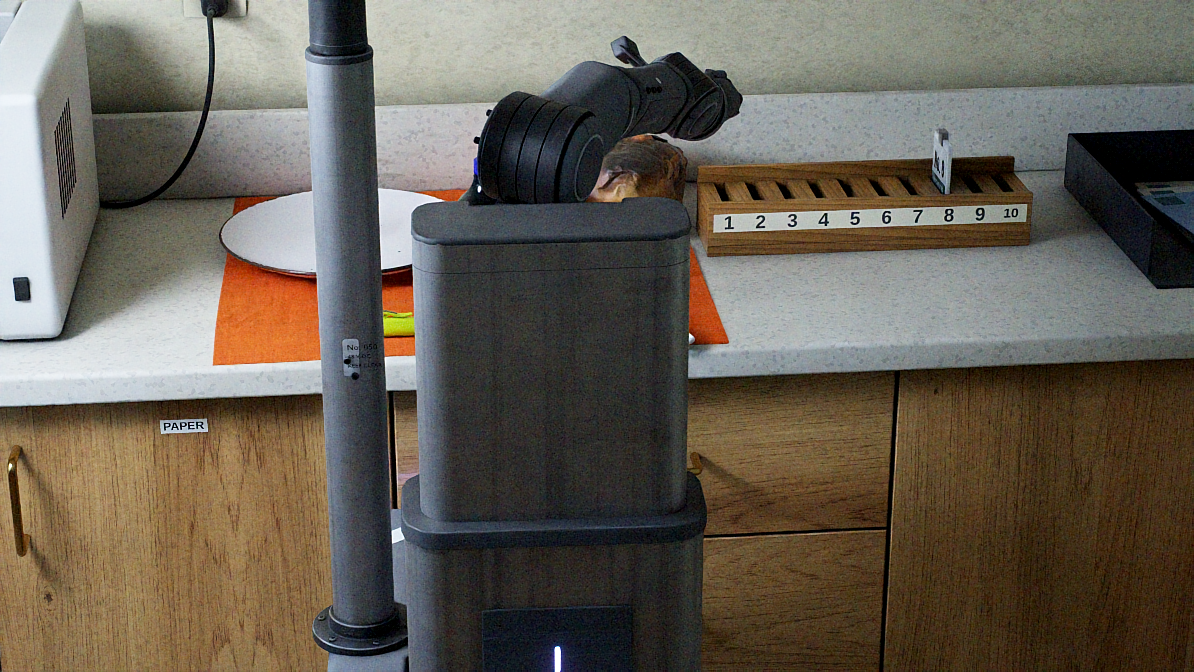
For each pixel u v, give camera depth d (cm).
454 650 178.0
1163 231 248.1
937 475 229.2
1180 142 262.4
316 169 176.8
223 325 223.7
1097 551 234.5
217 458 220.4
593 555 175.6
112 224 251.3
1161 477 232.0
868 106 263.3
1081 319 225.4
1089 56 268.3
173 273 237.2
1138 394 228.1
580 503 175.5
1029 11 265.4
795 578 232.1
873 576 232.9
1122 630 238.5
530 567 175.7
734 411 224.2
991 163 249.3
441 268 167.4
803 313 226.9
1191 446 231.0
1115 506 232.7
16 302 217.3
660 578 176.8
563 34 260.7
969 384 225.7
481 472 173.9
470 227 168.8
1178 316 226.2
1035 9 265.4
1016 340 221.4
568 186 179.9
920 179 247.6
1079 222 252.0
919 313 226.9
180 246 244.8
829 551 231.3
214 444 219.8
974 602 235.3
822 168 247.5
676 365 172.1
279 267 234.8
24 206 213.8
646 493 175.5
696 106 208.2
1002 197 242.6
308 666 230.1
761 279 235.6
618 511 176.0
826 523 230.0
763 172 246.9
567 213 171.7
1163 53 269.1
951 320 225.2
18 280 215.9
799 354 219.6
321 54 173.0
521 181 180.2
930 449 228.0
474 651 178.2
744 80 265.1
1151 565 235.8
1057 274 237.0
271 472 221.6
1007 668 238.8
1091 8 266.1
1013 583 234.9
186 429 218.9
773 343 219.7
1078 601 236.6
